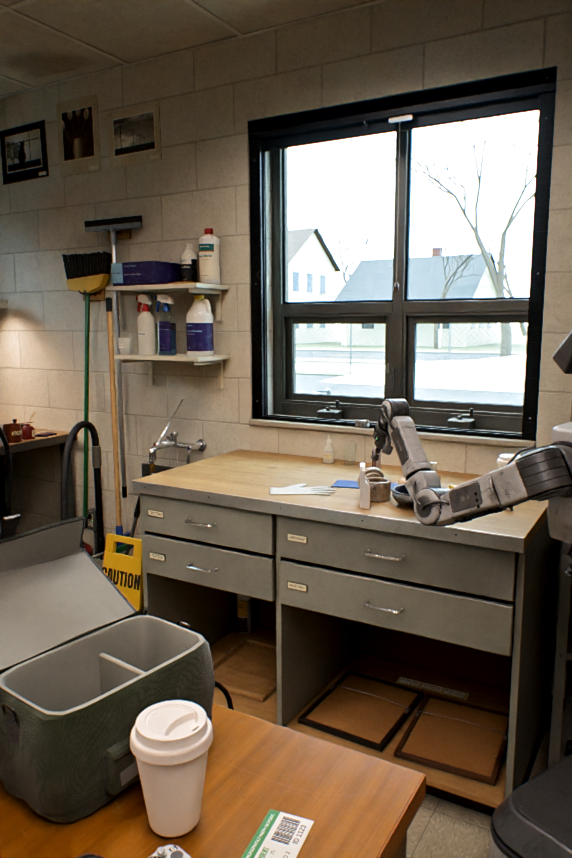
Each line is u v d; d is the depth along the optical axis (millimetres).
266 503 2176
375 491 2140
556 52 2203
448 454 2574
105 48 2867
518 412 2639
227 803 804
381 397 2919
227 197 2898
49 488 3727
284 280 3055
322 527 2104
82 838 750
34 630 940
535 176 2297
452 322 2717
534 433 2418
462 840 1940
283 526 2176
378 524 1988
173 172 3018
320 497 2205
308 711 2400
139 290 2992
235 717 979
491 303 2602
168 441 3186
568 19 2173
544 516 2058
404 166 2694
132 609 1042
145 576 2538
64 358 3526
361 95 2544
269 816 781
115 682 934
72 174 3315
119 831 760
